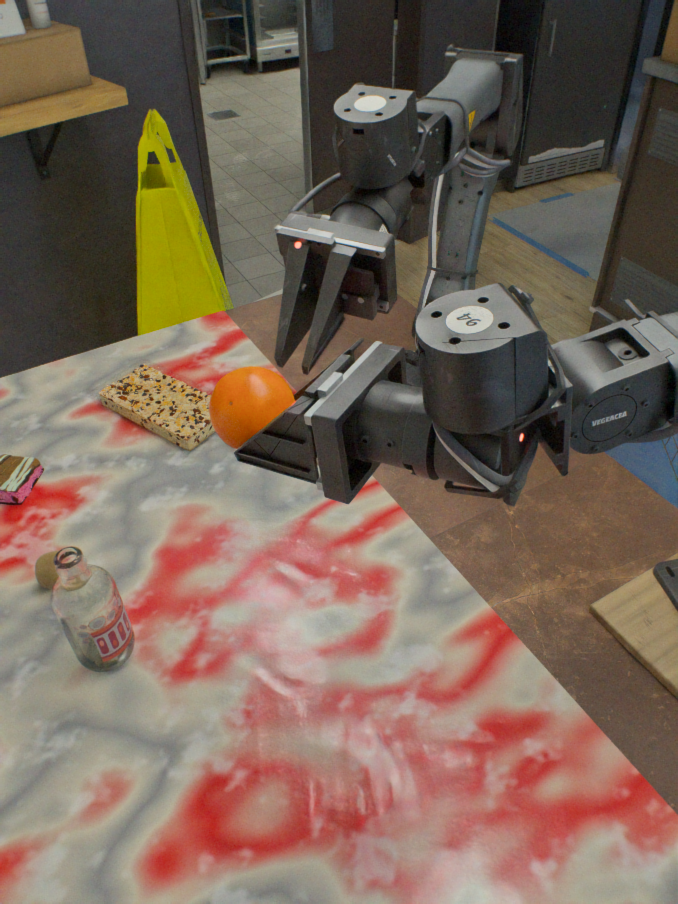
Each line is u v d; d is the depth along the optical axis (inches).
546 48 132.11
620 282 101.39
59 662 29.20
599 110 147.23
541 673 28.39
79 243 88.84
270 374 21.22
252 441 20.46
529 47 130.26
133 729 26.95
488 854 23.37
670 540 33.49
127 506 35.91
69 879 23.01
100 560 33.28
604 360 17.17
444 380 15.28
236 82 222.22
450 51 31.91
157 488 36.84
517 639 29.60
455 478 17.64
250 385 20.69
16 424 41.07
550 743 26.20
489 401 15.38
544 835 23.77
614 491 36.02
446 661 28.91
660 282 95.24
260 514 35.31
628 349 17.55
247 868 23.21
